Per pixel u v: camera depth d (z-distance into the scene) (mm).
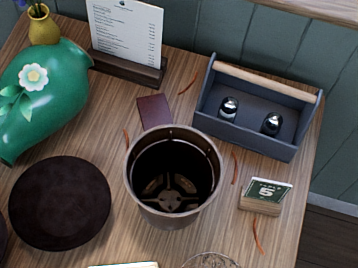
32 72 866
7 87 870
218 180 802
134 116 1017
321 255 1684
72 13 1176
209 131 996
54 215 909
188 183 961
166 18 1099
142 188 946
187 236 914
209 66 892
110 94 1036
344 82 1125
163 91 1049
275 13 994
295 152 948
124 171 793
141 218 922
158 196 936
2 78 889
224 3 1009
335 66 1085
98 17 940
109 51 1028
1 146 869
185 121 1021
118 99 1032
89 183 927
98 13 929
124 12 903
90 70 1058
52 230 897
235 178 967
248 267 897
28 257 874
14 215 866
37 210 911
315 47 1050
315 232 1719
